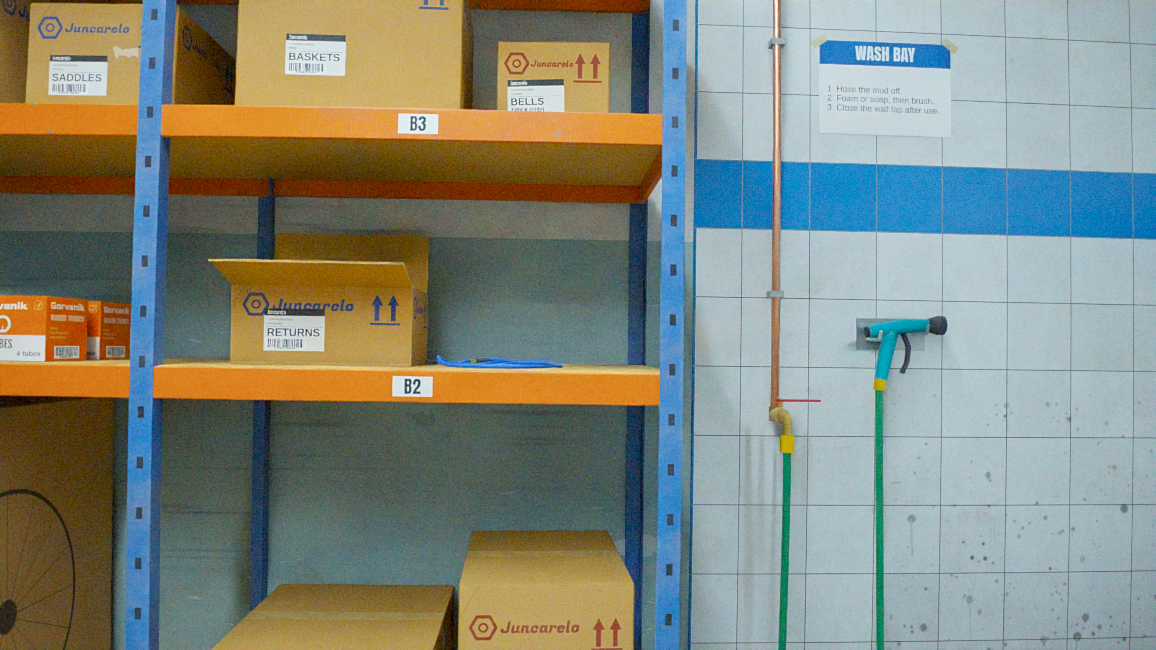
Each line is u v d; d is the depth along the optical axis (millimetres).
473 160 1609
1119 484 1877
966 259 1876
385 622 1512
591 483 1842
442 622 1527
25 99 1520
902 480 1859
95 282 1814
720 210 1859
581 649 1352
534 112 1305
